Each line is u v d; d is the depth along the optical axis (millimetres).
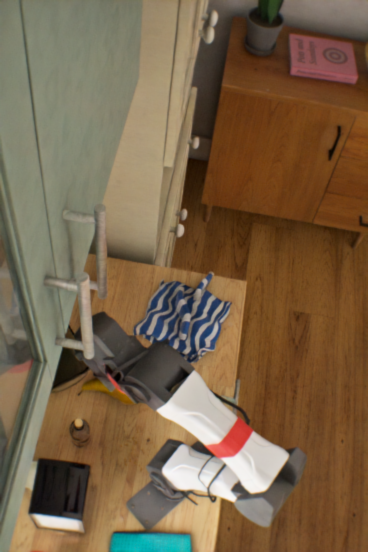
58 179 582
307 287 2595
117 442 1258
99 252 670
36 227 532
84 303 612
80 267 792
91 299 1429
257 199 2485
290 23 2255
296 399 2324
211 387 1342
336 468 2192
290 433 2250
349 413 2311
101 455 1240
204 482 1001
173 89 1114
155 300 1419
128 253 1567
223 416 844
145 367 840
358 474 2186
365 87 2098
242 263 2628
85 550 1137
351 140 2149
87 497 1087
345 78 2084
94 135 724
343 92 2070
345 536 2062
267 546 2025
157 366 841
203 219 2721
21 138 441
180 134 1831
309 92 2050
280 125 2144
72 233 699
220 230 2709
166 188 1716
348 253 2711
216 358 1380
